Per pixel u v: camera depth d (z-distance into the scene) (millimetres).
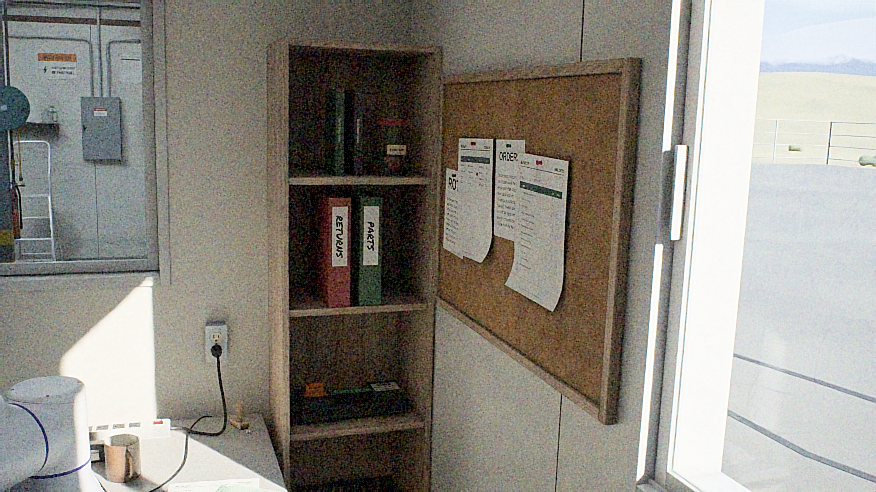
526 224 1585
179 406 2326
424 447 2275
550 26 1515
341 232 2101
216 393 2356
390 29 2339
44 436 1573
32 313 2149
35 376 2179
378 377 2495
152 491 1864
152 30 2180
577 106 1391
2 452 1474
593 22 1362
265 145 2279
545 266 1518
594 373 1362
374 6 2312
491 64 1792
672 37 1143
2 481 1477
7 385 2159
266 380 2399
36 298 2146
